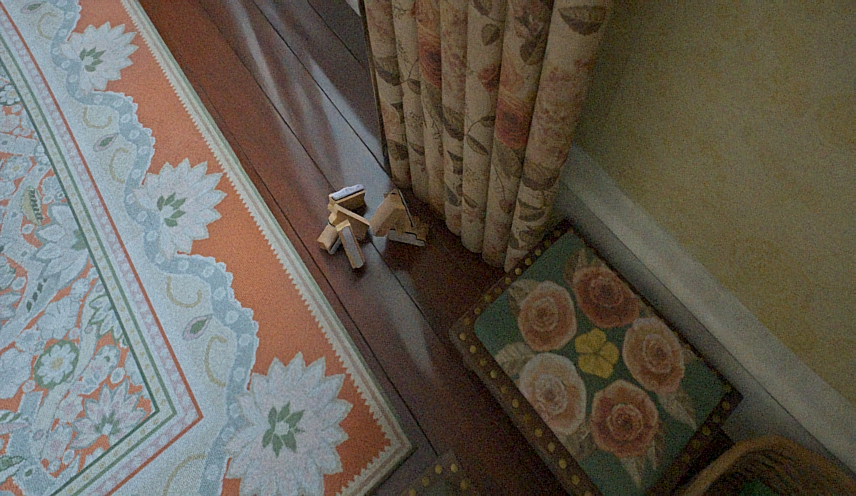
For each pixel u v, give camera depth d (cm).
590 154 81.4
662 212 74.4
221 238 107.2
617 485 66.5
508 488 84.5
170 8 138.6
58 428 92.8
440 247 103.6
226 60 129.2
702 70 56.7
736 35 51.4
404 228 98.0
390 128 93.3
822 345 62.8
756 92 52.8
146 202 112.0
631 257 82.5
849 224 52.2
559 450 72.4
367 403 91.1
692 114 61.0
